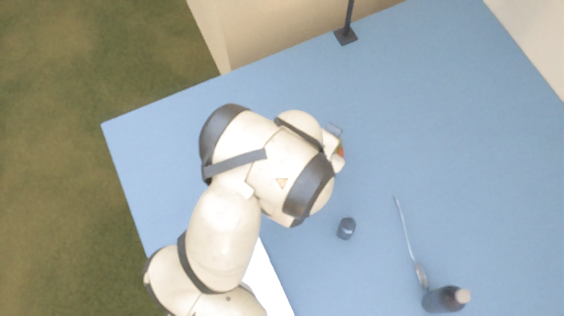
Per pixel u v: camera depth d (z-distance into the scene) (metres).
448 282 1.187
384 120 1.362
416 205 1.264
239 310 0.789
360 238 1.232
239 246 0.646
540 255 1.211
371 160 1.315
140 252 1.956
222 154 0.650
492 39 1.465
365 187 1.285
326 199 0.654
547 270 1.197
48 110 2.212
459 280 1.189
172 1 2.450
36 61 2.316
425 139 1.338
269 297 1.163
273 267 1.205
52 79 2.277
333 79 1.415
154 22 2.400
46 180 2.080
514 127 1.350
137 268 1.931
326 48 1.457
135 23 2.399
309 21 1.681
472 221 1.246
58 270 1.930
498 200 1.268
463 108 1.374
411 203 1.266
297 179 0.623
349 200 1.271
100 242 1.973
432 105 1.379
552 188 1.279
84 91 2.250
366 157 1.318
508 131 1.345
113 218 2.012
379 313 1.160
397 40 1.467
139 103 2.223
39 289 1.902
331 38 1.471
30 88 2.258
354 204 1.267
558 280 1.187
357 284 1.187
